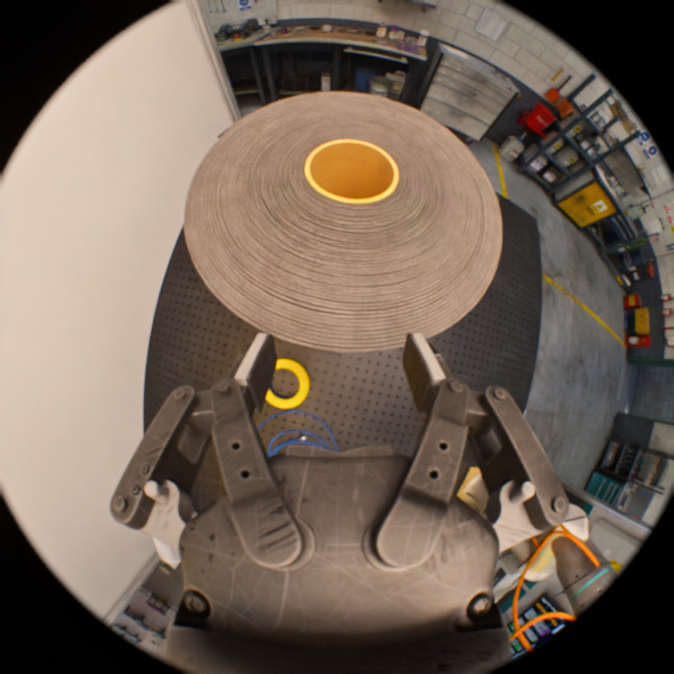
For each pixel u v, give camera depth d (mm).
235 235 149
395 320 153
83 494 194
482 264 159
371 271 153
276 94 1263
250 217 150
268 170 152
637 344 1385
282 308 150
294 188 152
